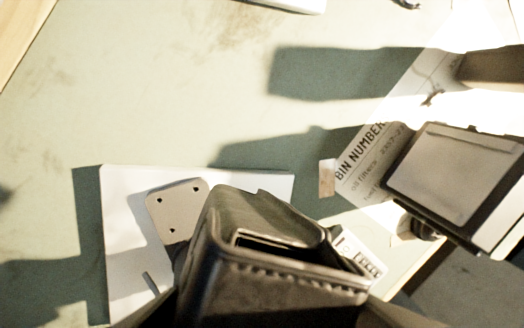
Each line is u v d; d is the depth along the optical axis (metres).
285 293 0.063
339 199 0.370
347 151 0.345
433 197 0.281
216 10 0.254
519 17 0.342
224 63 0.272
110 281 0.305
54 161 0.262
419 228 0.408
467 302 1.652
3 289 0.293
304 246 0.090
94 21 0.233
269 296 0.063
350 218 0.387
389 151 0.363
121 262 0.300
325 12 0.280
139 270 0.309
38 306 0.310
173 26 0.249
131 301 0.321
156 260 0.311
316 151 0.334
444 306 1.732
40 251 0.289
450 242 1.902
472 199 0.249
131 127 0.270
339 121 0.328
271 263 0.061
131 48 0.247
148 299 0.326
